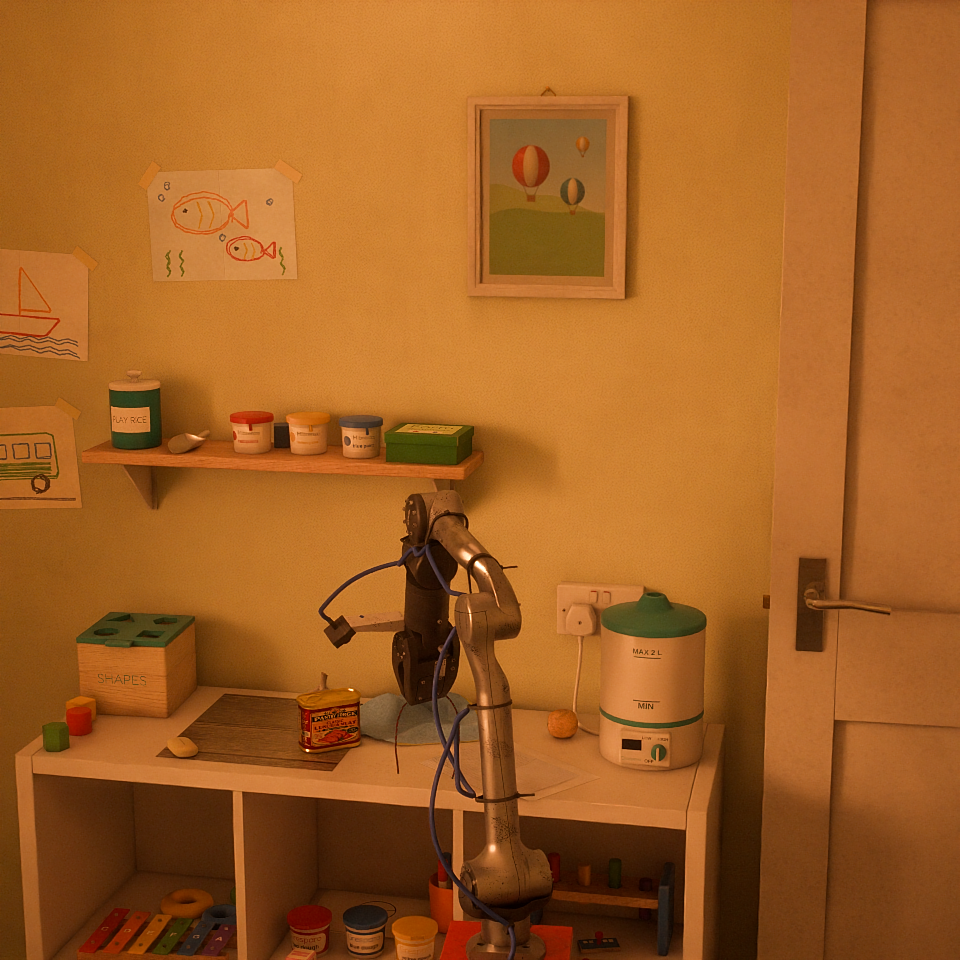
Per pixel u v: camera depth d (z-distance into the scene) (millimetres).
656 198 2704
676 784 2571
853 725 2645
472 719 2814
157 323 2926
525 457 2834
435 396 2847
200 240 2879
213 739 2755
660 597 2636
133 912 2952
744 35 2625
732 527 2783
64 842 2817
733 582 2802
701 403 2754
